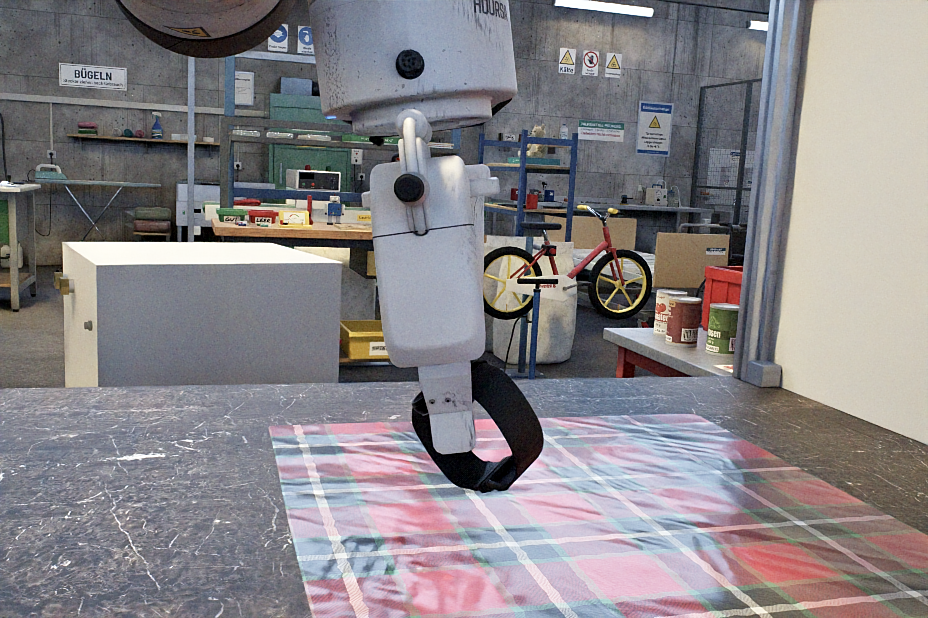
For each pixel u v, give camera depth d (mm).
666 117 10597
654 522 816
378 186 306
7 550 691
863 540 800
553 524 799
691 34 10525
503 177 10105
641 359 2118
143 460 913
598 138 10374
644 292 4972
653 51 10412
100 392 1167
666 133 10632
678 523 817
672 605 656
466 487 429
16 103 8476
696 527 809
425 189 283
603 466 969
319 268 2431
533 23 9908
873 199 1217
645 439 1080
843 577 720
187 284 2246
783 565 737
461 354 308
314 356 2466
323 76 370
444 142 4763
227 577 666
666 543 769
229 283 2304
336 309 2479
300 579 669
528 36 9916
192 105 7111
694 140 10775
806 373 1351
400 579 675
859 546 785
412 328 303
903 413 1162
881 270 1202
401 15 344
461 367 346
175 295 2235
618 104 10389
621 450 1031
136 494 820
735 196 11076
